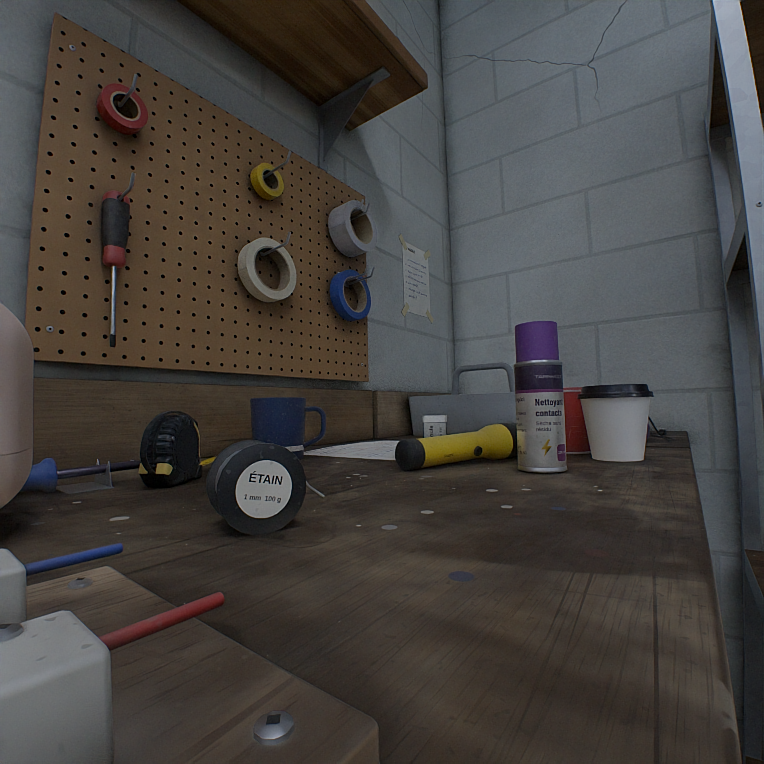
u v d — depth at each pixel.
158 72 0.614
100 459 0.532
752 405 0.926
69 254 0.512
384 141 1.151
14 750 0.054
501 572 0.178
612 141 1.133
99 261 0.540
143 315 0.584
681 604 0.141
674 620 0.131
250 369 0.726
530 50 1.285
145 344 0.584
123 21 0.593
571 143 1.201
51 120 0.498
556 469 0.434
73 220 0.517
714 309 0.980
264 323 0.756
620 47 1.123
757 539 0.907
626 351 1.096
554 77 1.237
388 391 1.064
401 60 0.811
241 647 0.104
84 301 0.524
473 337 1.372
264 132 0.807
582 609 0.142
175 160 0.633
